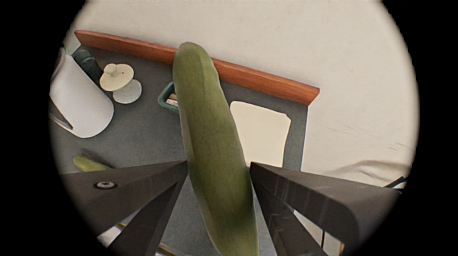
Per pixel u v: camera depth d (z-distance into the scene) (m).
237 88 0.510
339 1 0.265
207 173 0.080
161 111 0.456
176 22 0.423
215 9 0.361
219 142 0.087
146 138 0.414
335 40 0.331
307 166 1.056
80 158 0.338
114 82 0.384
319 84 0.451
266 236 0.323
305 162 1.004
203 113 0.094
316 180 0.053
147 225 0.058
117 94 0.449
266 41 0.393
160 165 0.072
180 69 0.111
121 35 0.530
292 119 0.466
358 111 0.484
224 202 0.075
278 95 0.494
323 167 0.985
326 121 0.584
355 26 0.290
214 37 0.431
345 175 0.991
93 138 0.403
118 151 0.392
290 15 0.321
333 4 0.273
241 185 0.081
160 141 0.413
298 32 0.346
